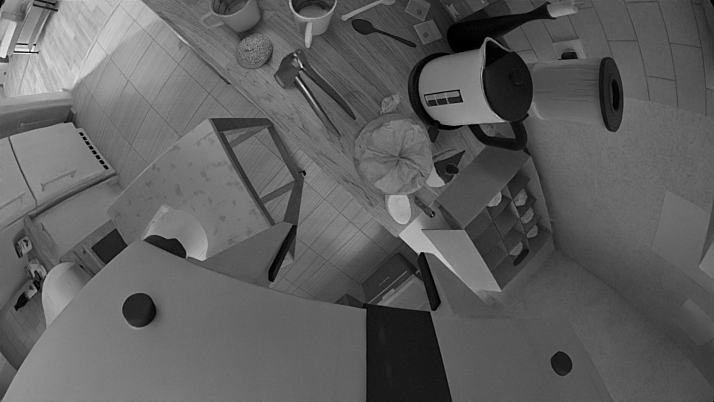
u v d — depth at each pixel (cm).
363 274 173.5
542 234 77.0
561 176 65.9
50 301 8.2
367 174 40.1
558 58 33.7
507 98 27.2
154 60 91.1
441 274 8.8
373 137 38.0
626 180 34.5
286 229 9.5
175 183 42.0
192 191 43.5
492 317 6.3
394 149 39.6
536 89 30.9
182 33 31.5
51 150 49.2
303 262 160.4
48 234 38.6
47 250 35.4
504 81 26.2
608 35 16.9
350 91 44.0
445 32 41.9
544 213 69.6
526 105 28.3
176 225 40.4
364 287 169.6
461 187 64.7
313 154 47.3
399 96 45.8
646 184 27.0
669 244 21.8
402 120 37.9
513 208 69.6
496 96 27.1
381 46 41.5
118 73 84.4
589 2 15.4
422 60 41.8
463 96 31.9
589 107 21.4
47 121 53.1
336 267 167.0
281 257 8.1
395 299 142.8
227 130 47.6
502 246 75.8
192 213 45.2
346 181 50.7
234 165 44.6
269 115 42.8
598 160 42.8
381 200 53.8
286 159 113.8
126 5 63.9
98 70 76.0
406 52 42.7
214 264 6.1
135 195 40.2
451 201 64.8
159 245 32.9
